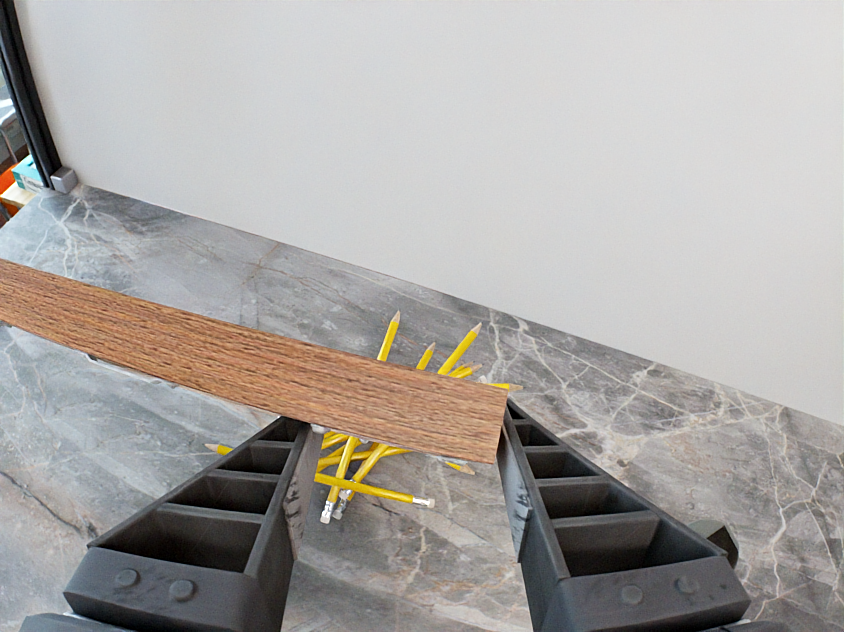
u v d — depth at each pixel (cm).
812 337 41.7
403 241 49.8
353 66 36.7
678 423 47.0
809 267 36.5
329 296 51.4
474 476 41.2
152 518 8.7
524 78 33.8
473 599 34.5
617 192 38.5
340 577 34.2
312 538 35.9
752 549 38.6
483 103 36.3
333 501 36.8
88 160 54.2
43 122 49.9
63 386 39.6
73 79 44.2
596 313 49.2
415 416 12.4
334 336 48.3
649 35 28.3
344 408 12.3
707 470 43.8
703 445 45.6
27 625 5.1
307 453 12.0
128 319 12.4
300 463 11.2
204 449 38.9
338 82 38.2
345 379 12.5
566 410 46.5
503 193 42.1
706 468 44.0
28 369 39.8
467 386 12.7
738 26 25.4
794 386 47.4
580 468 11.7
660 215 38.6
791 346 43.6
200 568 7.4
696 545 8.5
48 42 40.5
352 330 49.1
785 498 42.3
